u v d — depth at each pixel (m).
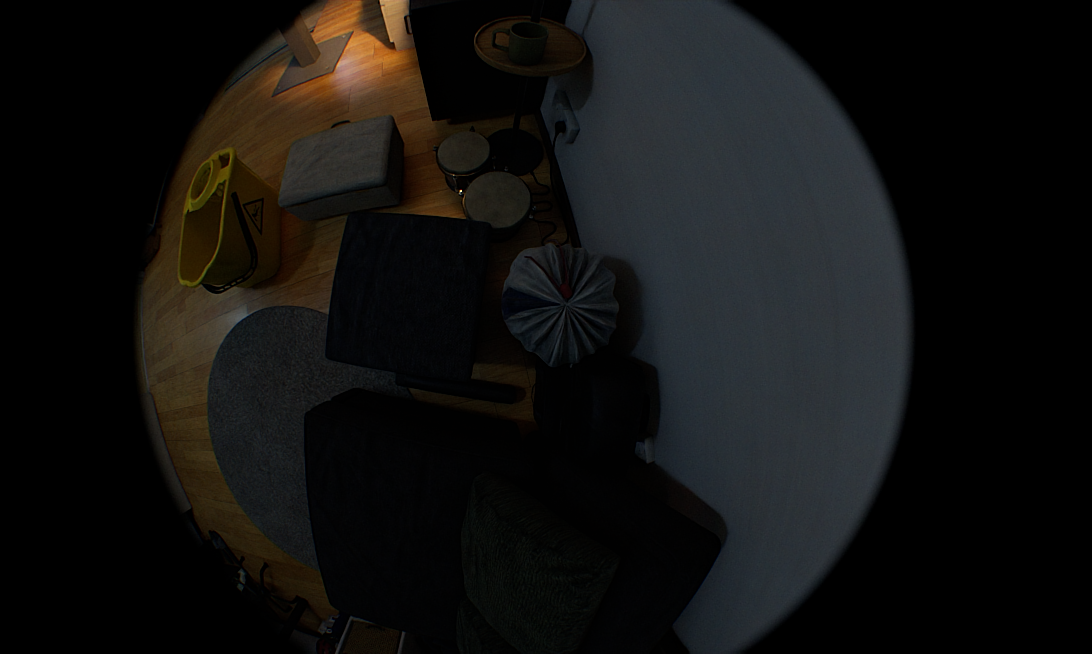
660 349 0.688
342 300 0.689
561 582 0.400
